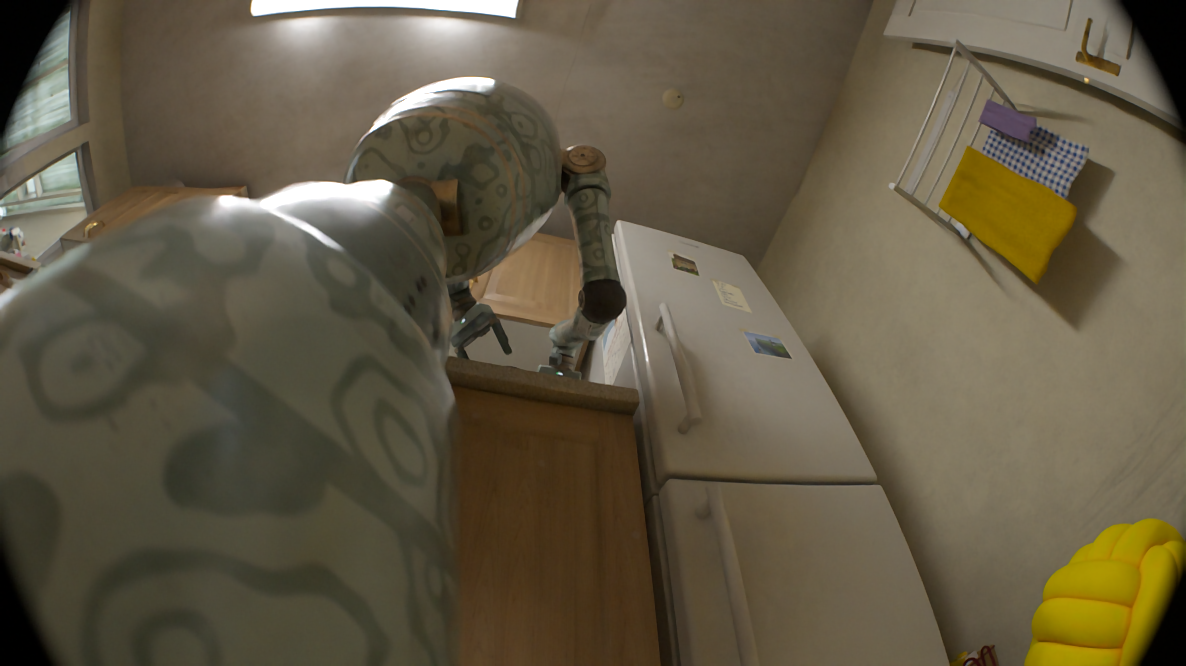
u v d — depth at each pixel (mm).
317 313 138
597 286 742
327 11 1221
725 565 452
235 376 91
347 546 100
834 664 396
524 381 721
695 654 400
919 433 1046
